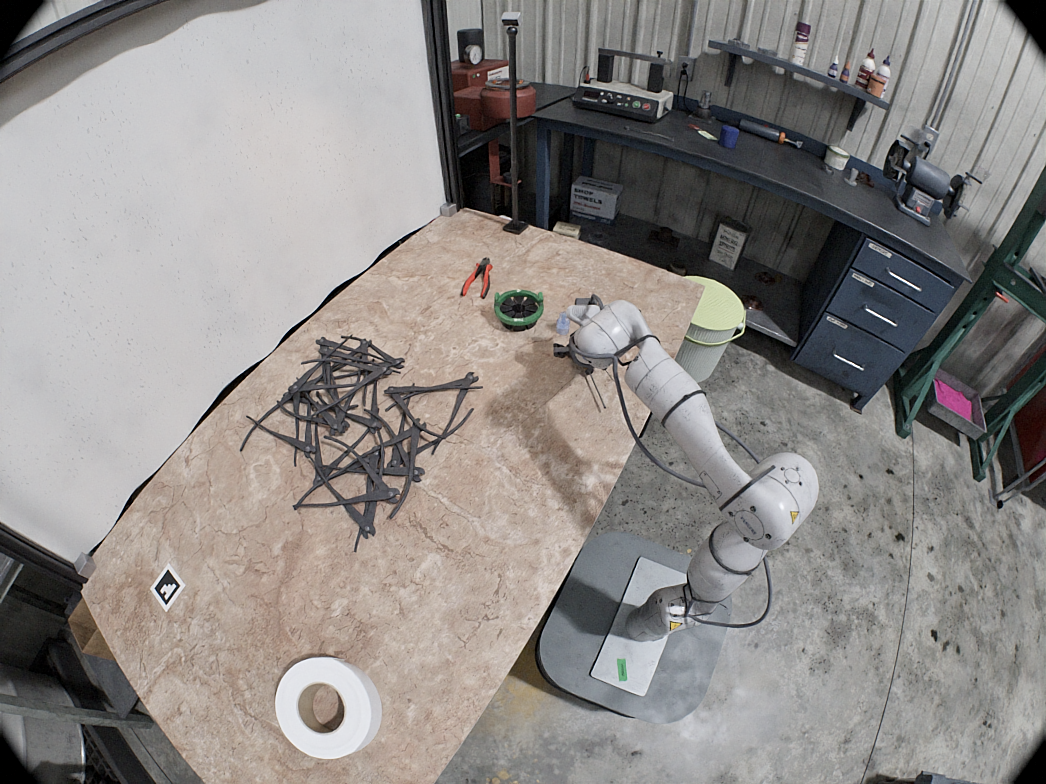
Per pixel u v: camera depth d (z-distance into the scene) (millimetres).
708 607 683
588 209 2266
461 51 1540
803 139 1533
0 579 405
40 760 454
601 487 748
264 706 498
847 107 1324
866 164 1422
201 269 704
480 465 776
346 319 1019
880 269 1247
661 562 1094
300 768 444
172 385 739
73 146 361
